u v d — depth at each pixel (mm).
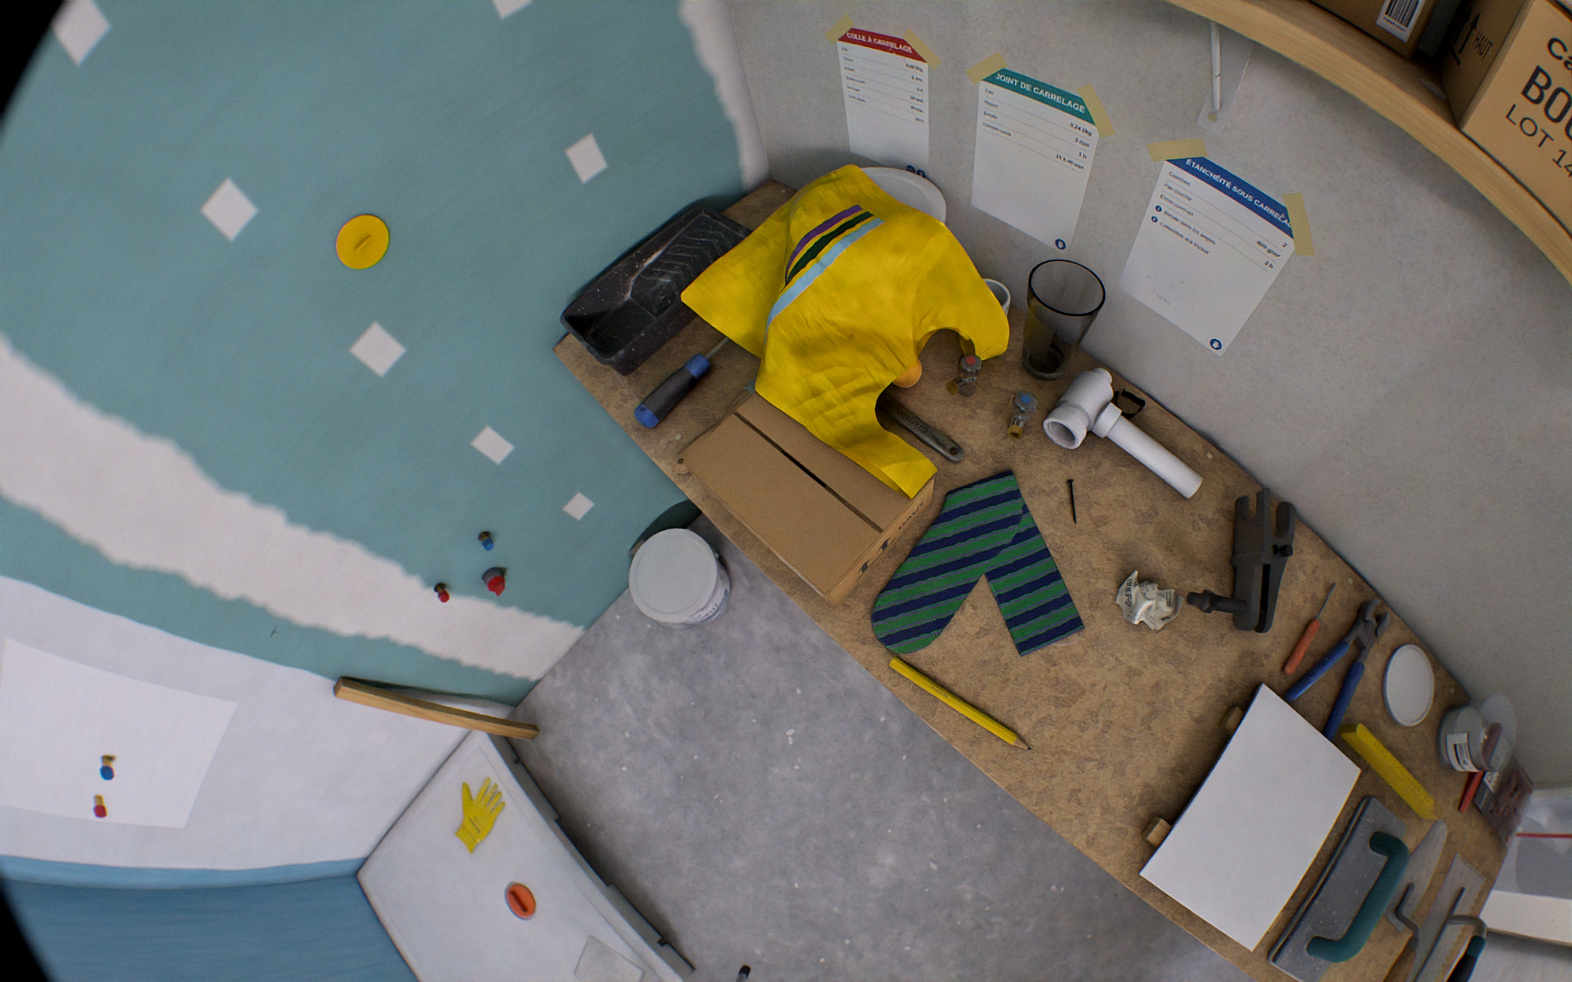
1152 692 526
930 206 618
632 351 707
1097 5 320
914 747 1252
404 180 441
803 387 600
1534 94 61
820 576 531
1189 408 630
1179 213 440
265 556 520
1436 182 215
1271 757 457
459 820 1122
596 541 1220
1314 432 487
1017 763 515
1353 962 345
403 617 837
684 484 667
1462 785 398
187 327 289
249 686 555
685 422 701
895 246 587
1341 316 372
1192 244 456
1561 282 160
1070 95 420
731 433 601
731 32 625
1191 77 319
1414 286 288
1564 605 265
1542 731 332
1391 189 252
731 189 865
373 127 365
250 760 590
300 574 592
